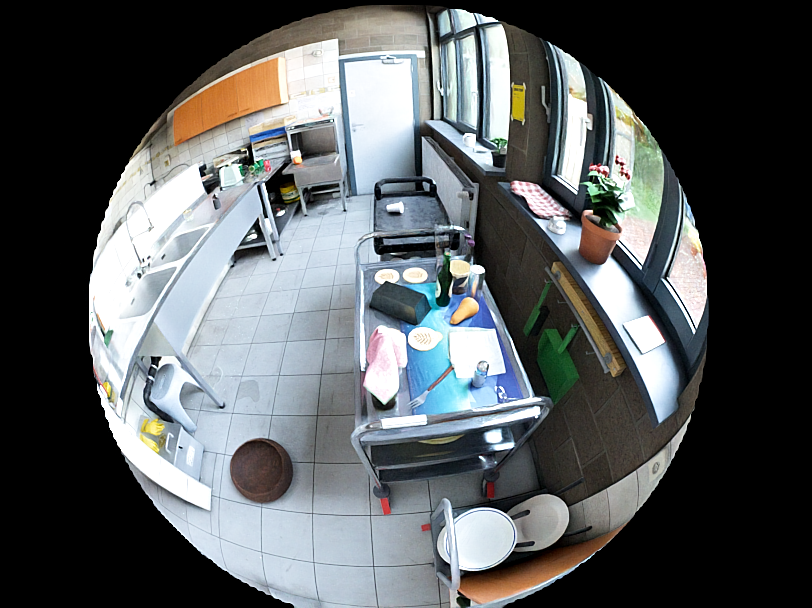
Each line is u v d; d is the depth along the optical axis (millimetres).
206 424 1543
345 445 1496
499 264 1814
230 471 1245
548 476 1159
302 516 1184
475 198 1869
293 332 2120
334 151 3381
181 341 1276
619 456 657
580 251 846
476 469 1123
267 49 2100
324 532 1126
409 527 1153
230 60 1974
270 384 1790
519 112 1115
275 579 844
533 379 1411
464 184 1859
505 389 826
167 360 1700
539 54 751
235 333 2133
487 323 1021
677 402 411
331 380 1811
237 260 2935
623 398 694
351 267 2670
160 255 1505
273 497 1187
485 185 1865
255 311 2309
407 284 1196
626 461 609
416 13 1907
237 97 2391
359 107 3052
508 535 755
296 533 1106
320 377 1829
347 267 2673
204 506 1067
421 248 1431
